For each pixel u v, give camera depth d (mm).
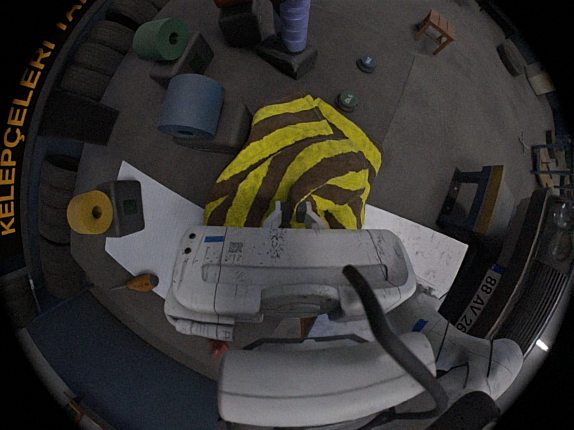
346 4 1003
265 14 216
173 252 278
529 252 353
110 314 1506
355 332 459
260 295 113
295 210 196
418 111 1156
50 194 721
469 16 794
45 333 545
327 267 133
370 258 138
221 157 256
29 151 75
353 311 112
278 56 201
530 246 355
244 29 188
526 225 412
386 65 226
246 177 217
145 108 245
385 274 130
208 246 138
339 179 194
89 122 185
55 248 849
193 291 110
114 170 262
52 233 800
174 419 865
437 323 256
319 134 221
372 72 230
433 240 416
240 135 195
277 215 179
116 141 254
